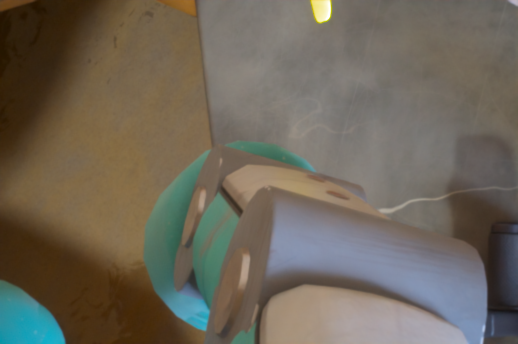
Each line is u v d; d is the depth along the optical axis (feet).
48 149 4.311
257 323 0.301
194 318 0.492
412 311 0.302
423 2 1.907
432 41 1.894
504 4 1.849
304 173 0.414
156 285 0.497
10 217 4.353
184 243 0.437
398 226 0.330
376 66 1.931
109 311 4.136
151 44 4.166
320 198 0.357
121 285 4.125
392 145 1.907
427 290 0.314
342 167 1.940
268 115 2.007
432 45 1.894
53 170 4.292
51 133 4.312
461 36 1.874
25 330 0.532
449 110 1.871
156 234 0.480
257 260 0.314
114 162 4.186
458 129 1.862
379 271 0.313
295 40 1.998
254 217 0.332
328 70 1.967
